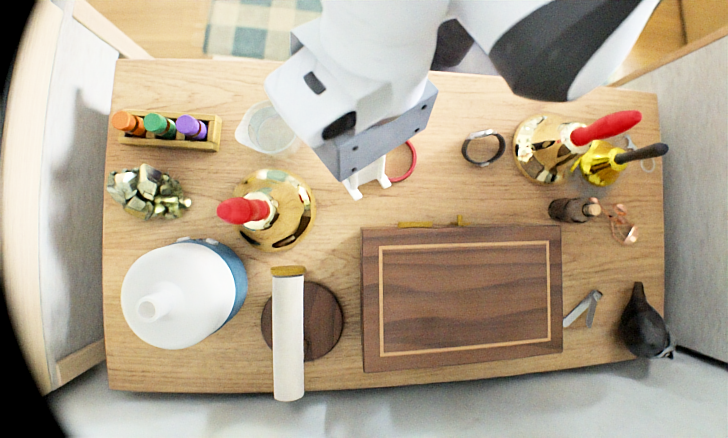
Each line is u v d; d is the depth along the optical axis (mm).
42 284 425
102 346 557
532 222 601
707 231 632
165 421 442
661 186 654
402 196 563
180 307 383
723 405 471
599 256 621
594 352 610
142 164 450
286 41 1373
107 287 476
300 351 390
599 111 637
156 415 454
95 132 559
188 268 393
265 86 280
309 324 513
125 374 473
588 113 632
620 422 460
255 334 512
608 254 625
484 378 619
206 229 508
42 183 432
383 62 252
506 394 559
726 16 1477
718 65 604
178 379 487
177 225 500
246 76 529
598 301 617
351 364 535
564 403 523
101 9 1245
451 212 576
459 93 589
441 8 229
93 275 555
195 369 493
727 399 486
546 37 209
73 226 508
